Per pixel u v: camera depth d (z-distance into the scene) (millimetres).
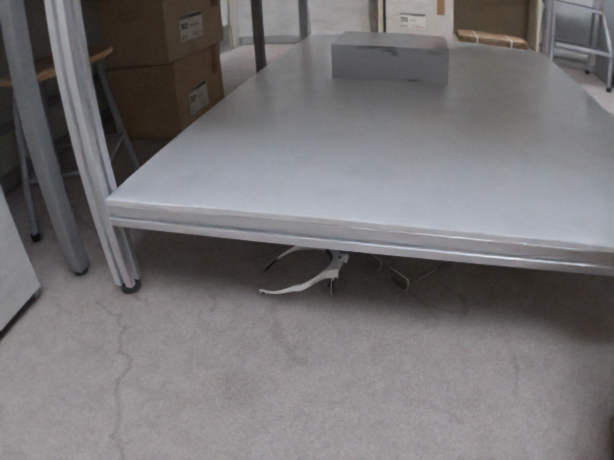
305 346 792
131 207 789
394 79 1339
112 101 1202
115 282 920
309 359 766
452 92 1236
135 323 855
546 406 624
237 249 1049
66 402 684
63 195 892
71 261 964
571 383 652
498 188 751
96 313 881
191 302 903
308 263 991
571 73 2534
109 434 635
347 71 1363
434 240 670
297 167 849
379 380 717
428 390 689
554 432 580
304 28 2122
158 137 1687
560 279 881
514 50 1875
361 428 641
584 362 684
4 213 788
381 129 994
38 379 724
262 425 656
